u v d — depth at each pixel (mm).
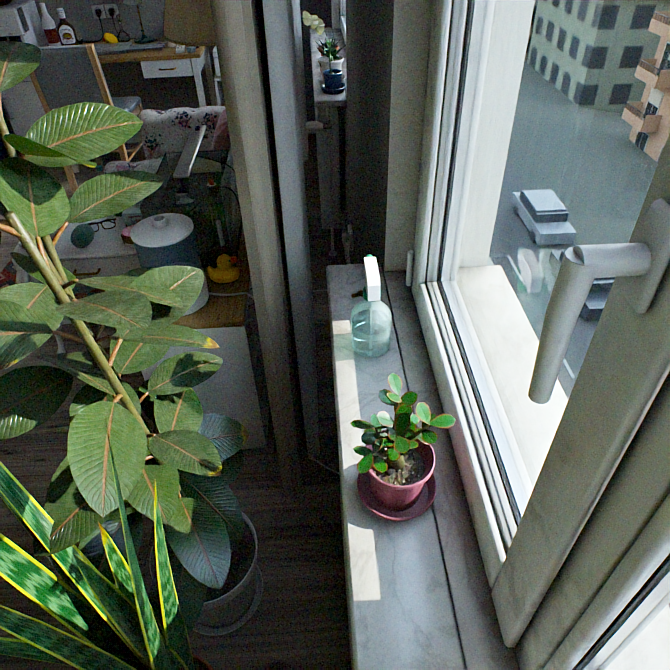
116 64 3848
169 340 911
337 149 2583
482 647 666
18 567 807
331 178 2630
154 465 977
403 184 1146
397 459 726
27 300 782
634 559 390
